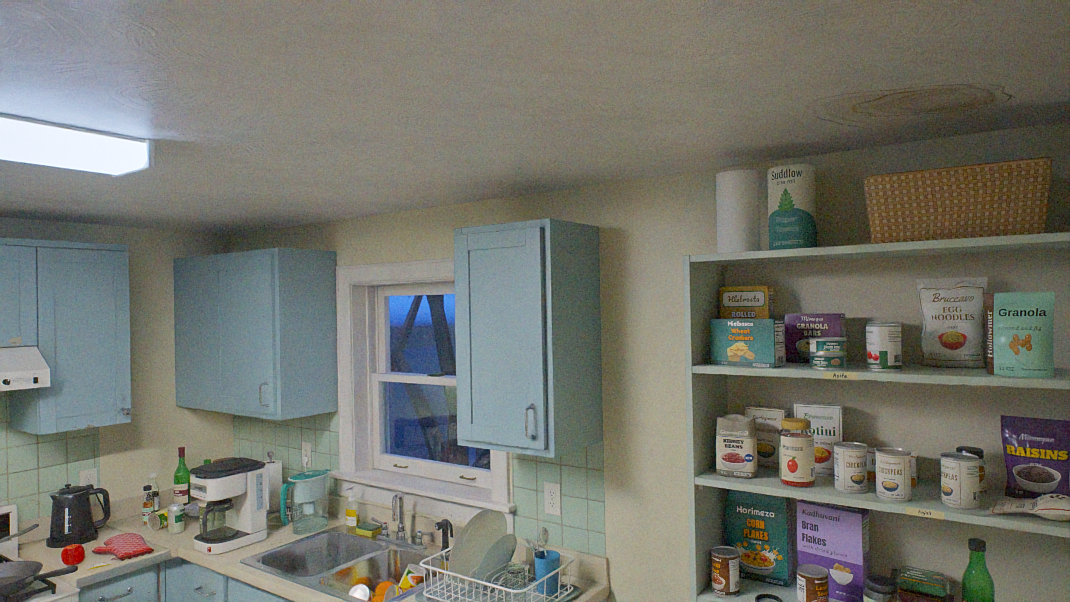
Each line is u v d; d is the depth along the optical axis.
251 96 1.282
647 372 2.207
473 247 2.207
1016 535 1.623
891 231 1.547
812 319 1.802
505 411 2.145
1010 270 1.626
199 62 1.101
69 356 2.705
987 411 1.654
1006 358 1.436
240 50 1.054
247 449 3.523
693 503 1.800
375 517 2.936
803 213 1.738
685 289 1.809
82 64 1.100
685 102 1.376
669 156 1.885
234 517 2.729
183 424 3.384
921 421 1.736
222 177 2.056
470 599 2.138
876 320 1.794
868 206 1.575
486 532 2.204
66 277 2.702
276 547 2.695
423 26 0.977
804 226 1.739
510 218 2.525
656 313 2.187
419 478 2.917
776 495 1.678
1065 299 1.566
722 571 1.790
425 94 1.291
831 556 1.766
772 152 1.860
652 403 2.197
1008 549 1.632
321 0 0.889
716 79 1.237
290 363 2.892
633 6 0.925
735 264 1.973
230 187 2.226
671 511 2.162
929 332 1.653
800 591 1.672
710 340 1.834
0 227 2.780
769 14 0.960
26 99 1.273
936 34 1.045
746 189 1.804
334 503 3.094
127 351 2.877
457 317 2.249
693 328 1.816
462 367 2.238
